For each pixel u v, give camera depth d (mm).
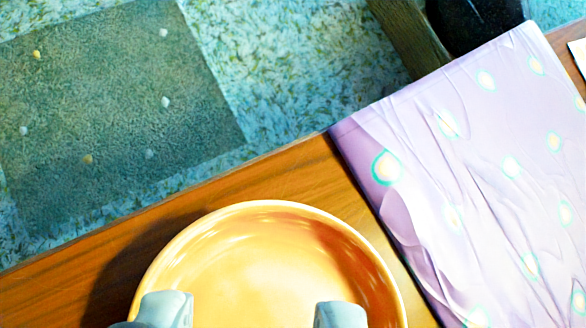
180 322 102
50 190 910
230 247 254
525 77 381
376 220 297
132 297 237
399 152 303
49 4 1024
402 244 292
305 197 286
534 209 342
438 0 1282
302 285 260
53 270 227
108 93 1008
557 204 352
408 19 1188
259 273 254
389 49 1314
